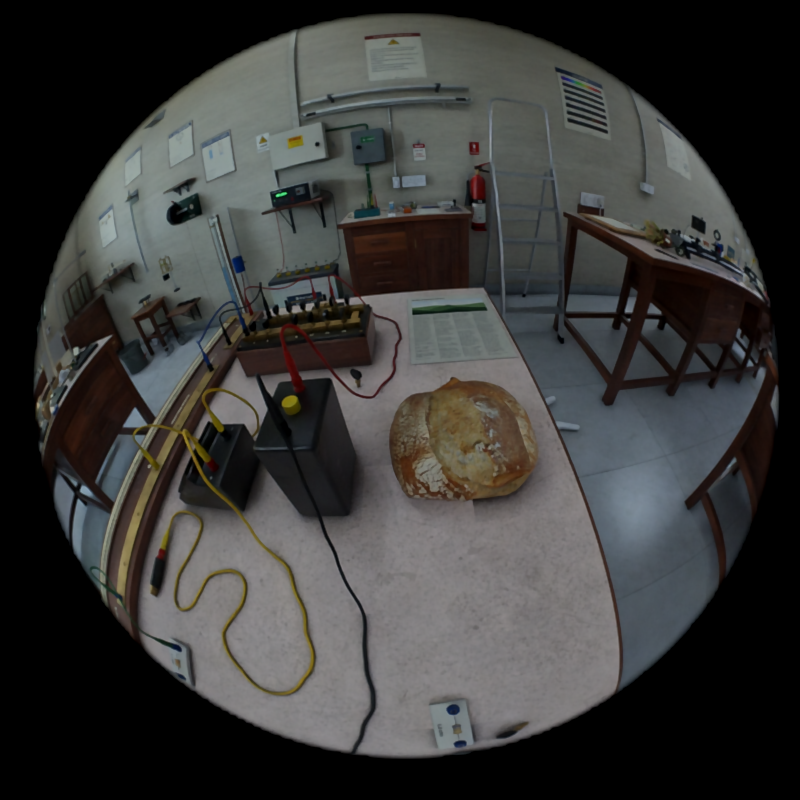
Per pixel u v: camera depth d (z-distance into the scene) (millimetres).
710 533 762
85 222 1486
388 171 1925
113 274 1997
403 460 356
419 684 199
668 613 581
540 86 1331
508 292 2596
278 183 1914
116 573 231
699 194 1566
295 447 271
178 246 2121
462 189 2021
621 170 1725
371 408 509
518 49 1051
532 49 1003
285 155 1688
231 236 2155
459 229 1813
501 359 580
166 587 261
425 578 296
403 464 355
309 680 199
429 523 349
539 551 302
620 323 2035
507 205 1654
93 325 2122
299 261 2375
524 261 2406
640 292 1075
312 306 841
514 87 1385
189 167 1647
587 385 1636
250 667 200
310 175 1903
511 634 232
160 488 376
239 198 1945
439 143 1776
